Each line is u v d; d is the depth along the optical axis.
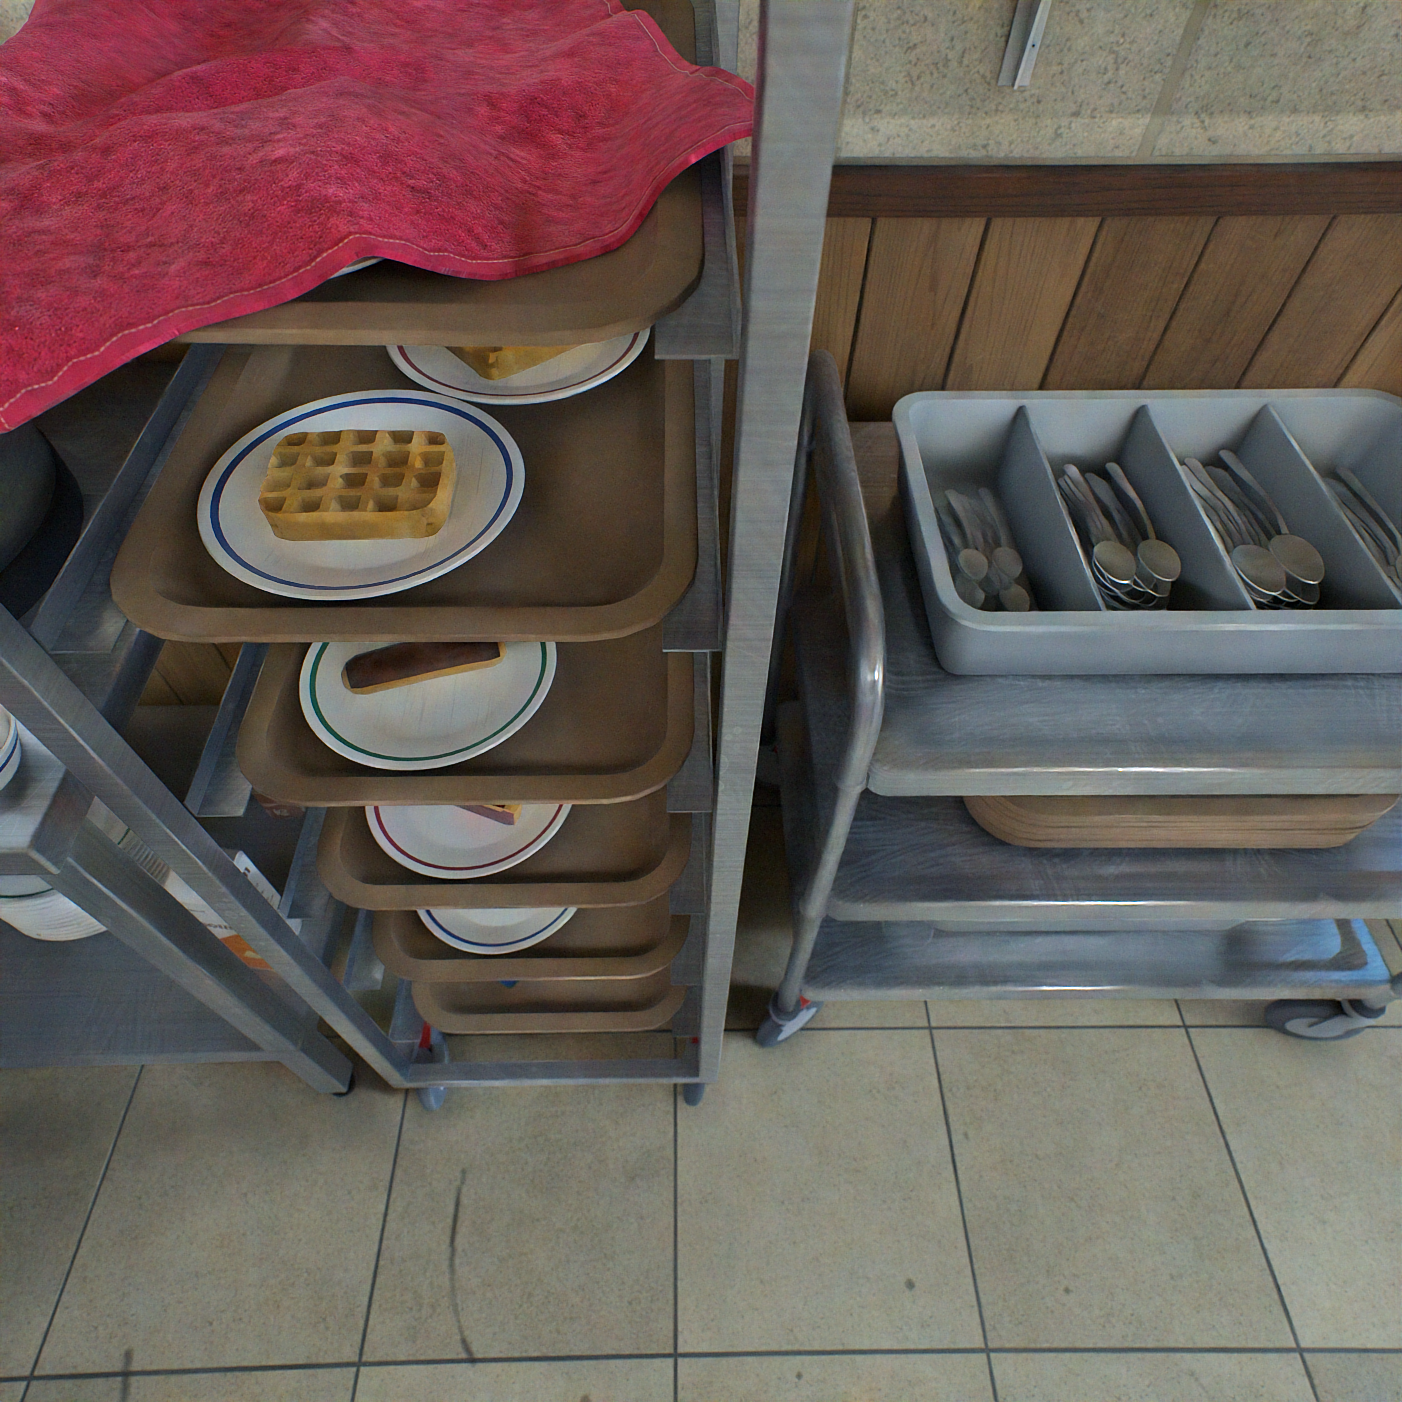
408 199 0.412
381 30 0.579
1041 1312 1.186
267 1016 1.050
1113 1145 1.307
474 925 1.016
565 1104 1.328
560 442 0.658
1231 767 0.763
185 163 0.411
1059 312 0.979
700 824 0.880
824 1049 1.380
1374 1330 1.184
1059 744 0.775
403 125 0.441
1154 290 0.961
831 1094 1.341
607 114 0.516
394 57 0.506
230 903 0.729
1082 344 1.010
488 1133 1.303
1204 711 0.805
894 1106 1.333
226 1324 1.168
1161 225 0.907
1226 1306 1.195
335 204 0.389
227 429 0.640
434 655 0.730
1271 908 0.993
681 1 0.614
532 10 0.606
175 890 1.030
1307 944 1.250
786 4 0.256
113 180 0.416
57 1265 1.205
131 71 0.528
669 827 0.873
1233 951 1.242
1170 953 1.239
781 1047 1.381
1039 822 0.964
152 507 0.581
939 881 0.994
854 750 0.728
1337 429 0.952
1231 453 0.923
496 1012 1.141
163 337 0.362
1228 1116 1.334
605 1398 1.126
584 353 0.713
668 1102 1.331
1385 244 0.930
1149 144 0.858
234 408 0.653
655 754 0.700
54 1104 1.323
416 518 0.569
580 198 0.474
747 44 0.786
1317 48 0.799
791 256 0.313
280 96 0.440
